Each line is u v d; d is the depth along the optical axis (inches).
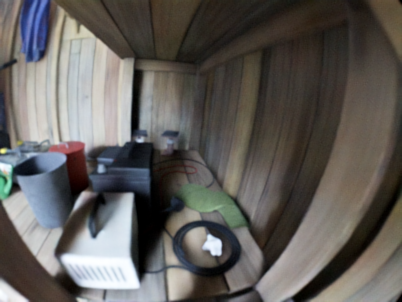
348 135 5.42
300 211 13.45
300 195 13.79
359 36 3.75
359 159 4.80
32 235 16.17
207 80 41.42
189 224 17.62
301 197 13.62
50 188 18.13
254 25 13.26
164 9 12.01
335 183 6.04
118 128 42.22
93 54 34.68
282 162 17.01
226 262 12.62
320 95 11.49
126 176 14.75
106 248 7.83
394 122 3.27
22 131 35.08
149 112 44.53
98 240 8.23
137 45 24.01
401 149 4.55
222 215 19.57
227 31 16.57
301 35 8.43
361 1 2.55
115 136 44.52
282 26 9.53
